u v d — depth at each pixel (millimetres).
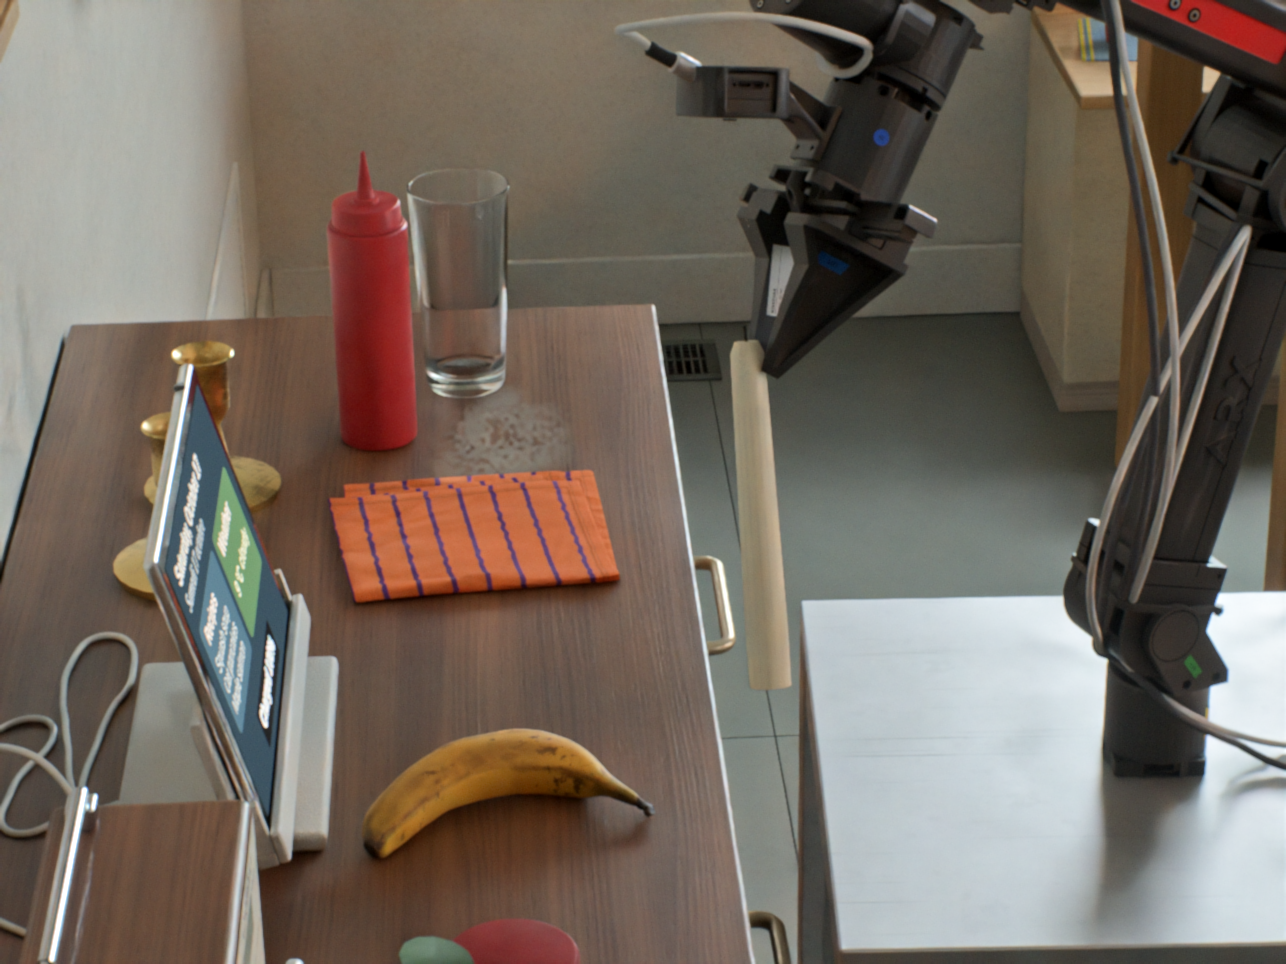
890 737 1906
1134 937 1713
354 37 4266
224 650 1698
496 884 1685
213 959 1388
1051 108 4152
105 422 2219
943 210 4420
